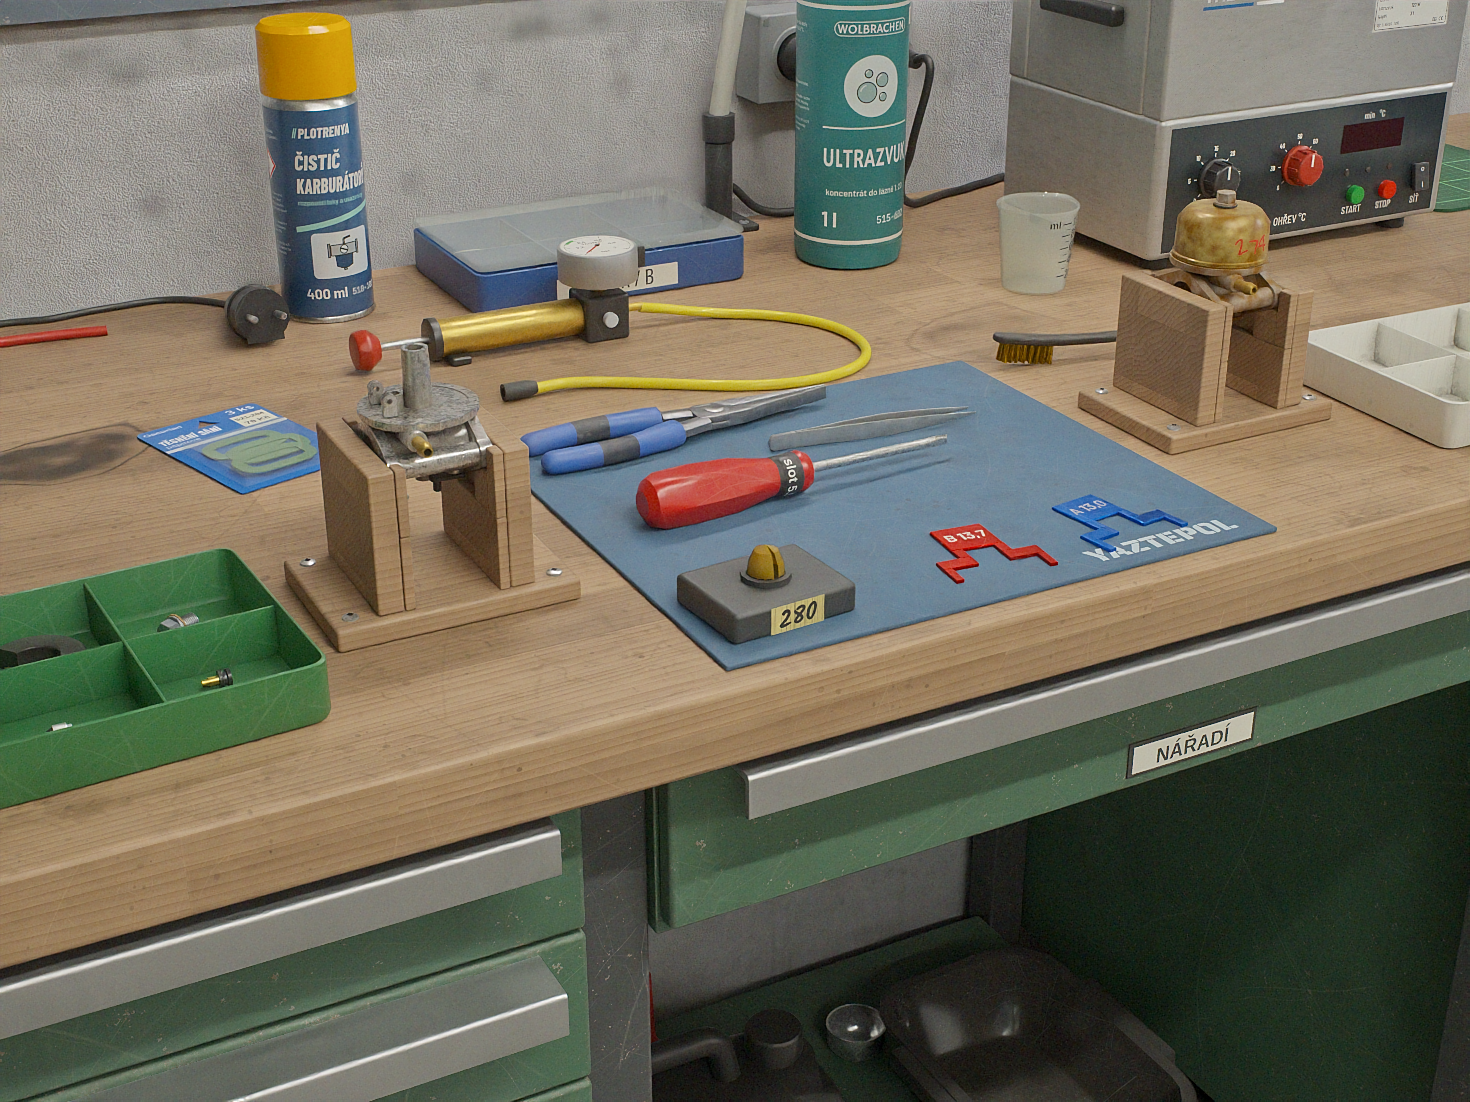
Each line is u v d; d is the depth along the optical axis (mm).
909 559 1003
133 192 1384
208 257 1427
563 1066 970
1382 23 1463
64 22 1321
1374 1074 1582
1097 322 1358
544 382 1225
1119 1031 1723
